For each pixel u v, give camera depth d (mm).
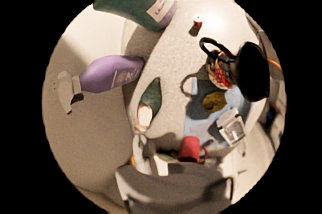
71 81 55
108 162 248
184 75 204
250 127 169
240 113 176
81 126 140
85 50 99
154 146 422
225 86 116
